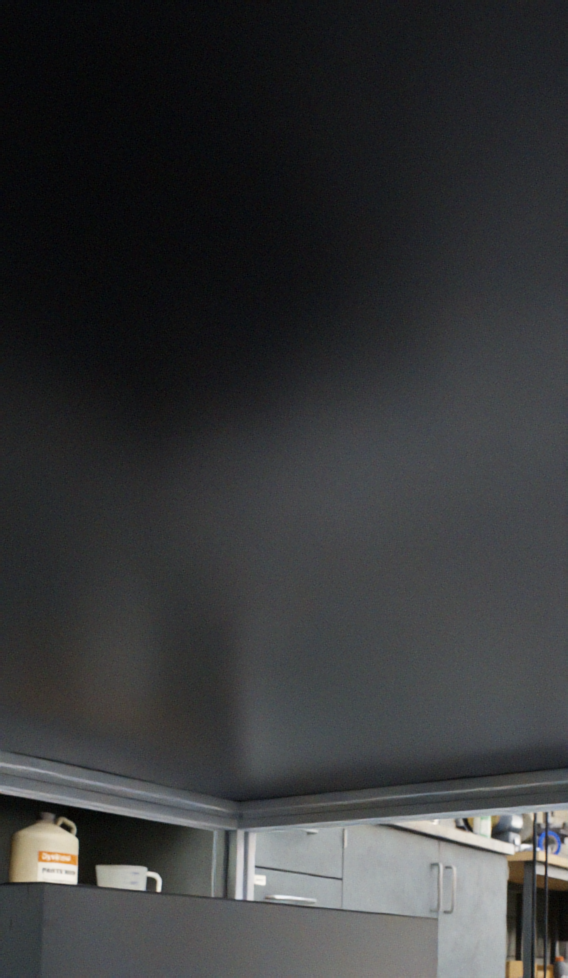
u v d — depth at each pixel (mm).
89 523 507
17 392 389
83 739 1038
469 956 3438
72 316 341
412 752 1059
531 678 766
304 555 541
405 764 1126
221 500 477
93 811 2556
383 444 421
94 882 2537
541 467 437
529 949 3896
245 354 360
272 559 547
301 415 400
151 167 275
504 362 360
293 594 600
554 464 434
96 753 1112
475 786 1193
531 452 424
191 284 323
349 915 557
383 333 345
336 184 279
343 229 296
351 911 559
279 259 310
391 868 2970
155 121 259
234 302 331
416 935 619
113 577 580
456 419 399
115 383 381
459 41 234
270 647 706
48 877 2023
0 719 956
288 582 581
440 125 258
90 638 697
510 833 4235
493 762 1101
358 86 247
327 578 573
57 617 654
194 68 243
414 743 1013
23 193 286
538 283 318
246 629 668
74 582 590
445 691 811
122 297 330
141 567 564
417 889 3111
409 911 3065
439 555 536
